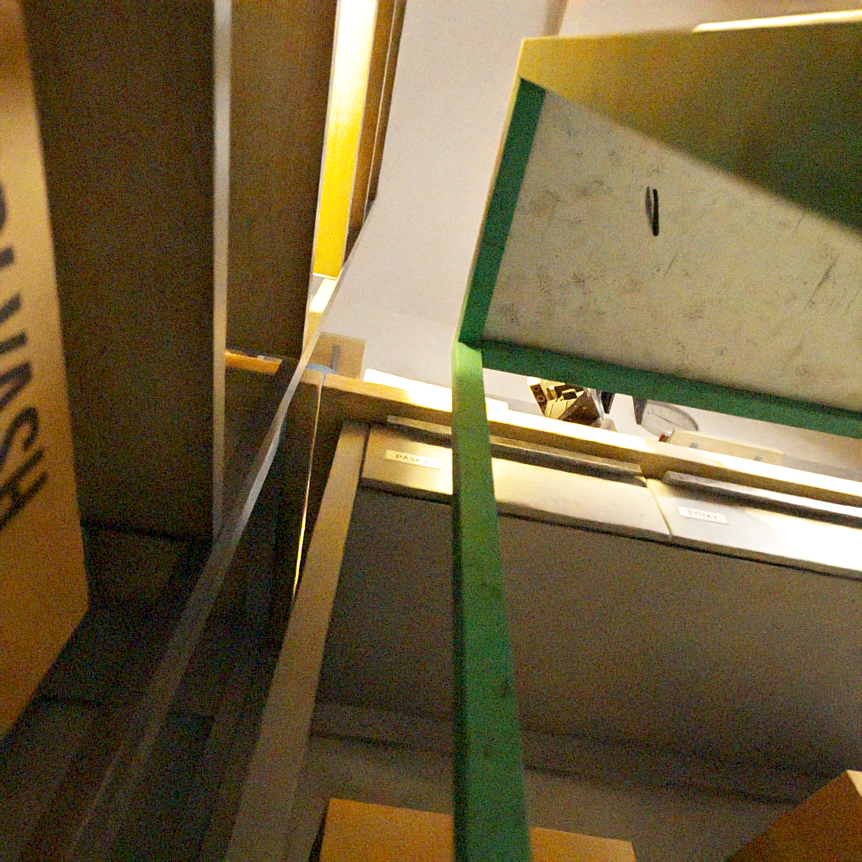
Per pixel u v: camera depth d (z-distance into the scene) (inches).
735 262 26.13
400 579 34.07
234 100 26.27
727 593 34.14
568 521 31.46
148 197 14.54
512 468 33.66
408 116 90.45
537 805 42.32
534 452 34.87
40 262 10.24
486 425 21.88
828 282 26.56
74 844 12.57
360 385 34.20
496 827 10.61
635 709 41.37
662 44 7.60
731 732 42.78
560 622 36.01
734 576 33.30
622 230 25.45
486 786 11.16
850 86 4.01
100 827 13.94
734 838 43.69
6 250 9.30
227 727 38.53
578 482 34.00
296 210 28.96
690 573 33.24
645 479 36.65
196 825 33.79
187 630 18.33
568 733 43.42
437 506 30.75
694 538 32.10
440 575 33.80
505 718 12.38
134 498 20.35
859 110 3.88
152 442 18.93
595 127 23.18
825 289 26.75
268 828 16.79
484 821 10.65
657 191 24.49
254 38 24.93
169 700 20.14
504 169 23.10
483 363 28.10
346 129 39.40
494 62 86.13
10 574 11.77
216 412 17.34
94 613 43.43
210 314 16.31
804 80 4.51
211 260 15.43
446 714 42.30
